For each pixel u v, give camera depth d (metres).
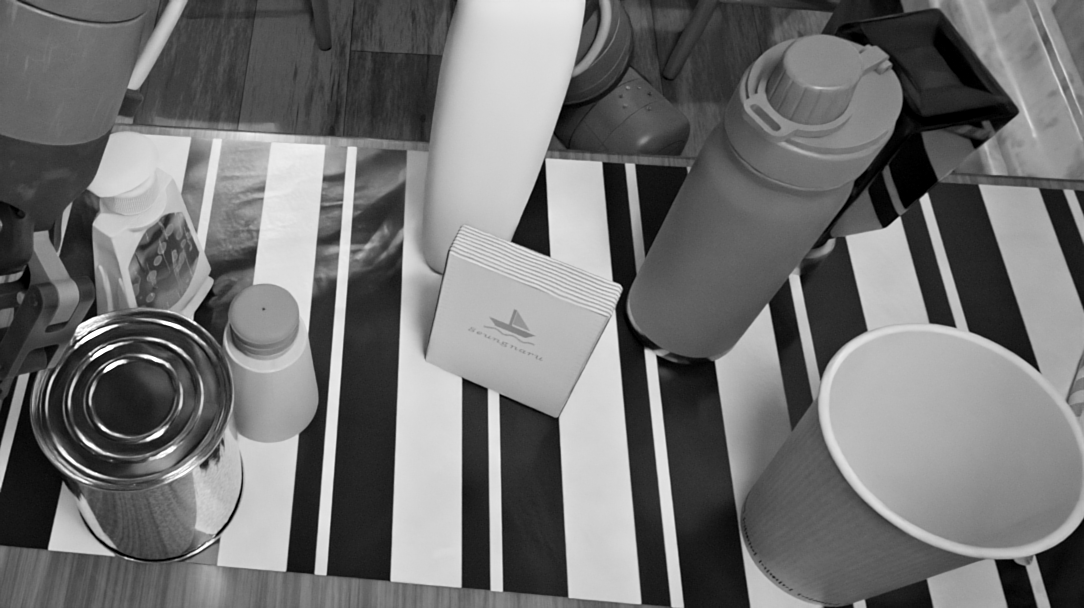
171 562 0.583
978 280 0.668
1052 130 0.824
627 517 0.591
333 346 0.655
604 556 0.579
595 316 0.522
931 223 0.693
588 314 0.523
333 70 1.785
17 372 0.432
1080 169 0.794
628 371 0.640
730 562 0.576
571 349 0.556
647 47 1.793
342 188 0.722
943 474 0.532
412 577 0.576
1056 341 0.643
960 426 0.513
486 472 0.608
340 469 0.611
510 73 0.507
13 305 0.441
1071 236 0.684
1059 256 0.676
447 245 0.646
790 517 0.516
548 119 0.544
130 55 0.380
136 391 0.514
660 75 1.758
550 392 0.602
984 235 0.686
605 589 0.570
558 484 0.603
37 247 0.412
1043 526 0.448
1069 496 0.446
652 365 0.642
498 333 0.578
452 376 0.642
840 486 0.461
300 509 0.599
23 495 0.608
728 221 0.520
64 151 0.387
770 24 1.814
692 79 1.751
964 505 0.518
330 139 0.747
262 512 0.598
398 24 1.840
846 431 0.561
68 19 0.350
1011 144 0.840
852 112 0.460
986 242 0.683
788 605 0.562
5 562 0.588
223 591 0.576
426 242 0.663
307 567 0.581
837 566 0.505
